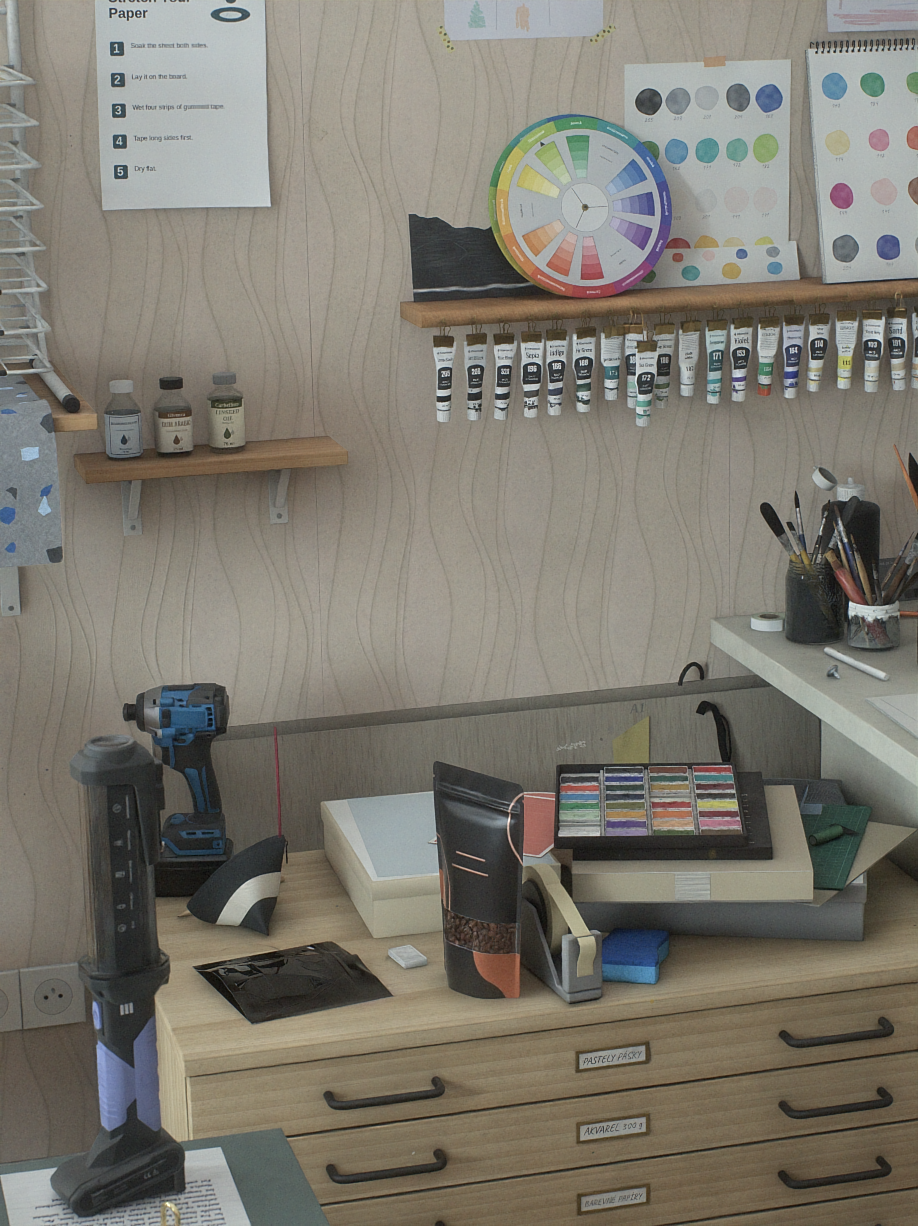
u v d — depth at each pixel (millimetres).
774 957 3147
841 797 3562
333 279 3514
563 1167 3063
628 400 3541
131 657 3560
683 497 3714
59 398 3122
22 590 3501
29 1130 3677
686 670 3753
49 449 3045
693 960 3144
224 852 3377
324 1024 2987
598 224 3542
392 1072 2979
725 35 3577
